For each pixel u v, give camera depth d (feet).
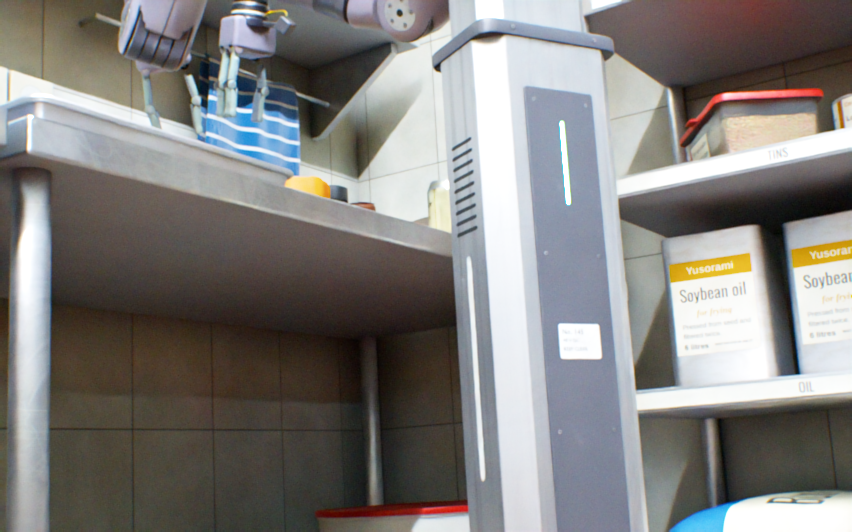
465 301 3.367
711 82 6.965
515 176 3.279
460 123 3.440
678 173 5.384
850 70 6.468
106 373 6.199
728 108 5.557
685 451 6.754
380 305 6.622
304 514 7.421
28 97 3.511
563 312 3.254
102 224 4.234
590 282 3.323
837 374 4.831
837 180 5.445
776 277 5.700
